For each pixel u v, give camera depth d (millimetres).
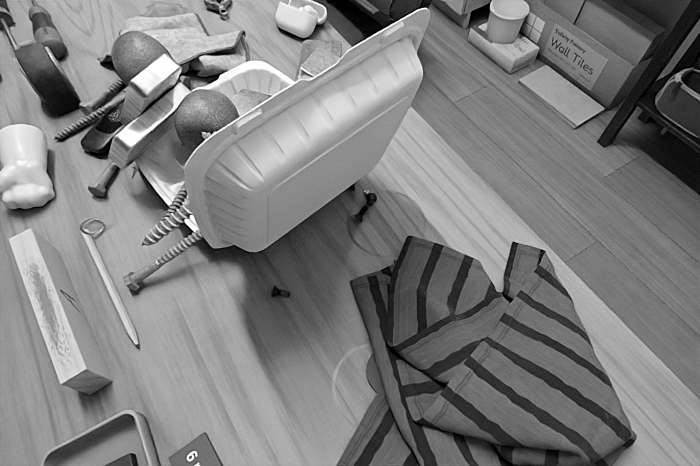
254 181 253
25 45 518
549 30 1718
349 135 288
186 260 446
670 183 1506
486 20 1965
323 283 430
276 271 437
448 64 1830
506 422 331
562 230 1427
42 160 483
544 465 326
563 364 355
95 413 376
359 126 287
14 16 657
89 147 506
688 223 1427
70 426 371
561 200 1484
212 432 366
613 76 1582
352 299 421
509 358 364
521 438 324
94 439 361
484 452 343
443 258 437
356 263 439
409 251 437
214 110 419
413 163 500
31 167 468
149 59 493
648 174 1527
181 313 418
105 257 450
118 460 345
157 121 437
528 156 1580
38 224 472
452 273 429
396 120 335
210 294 427
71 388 387
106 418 374
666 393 371
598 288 1325
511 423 330
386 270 431
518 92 1739
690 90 1264
